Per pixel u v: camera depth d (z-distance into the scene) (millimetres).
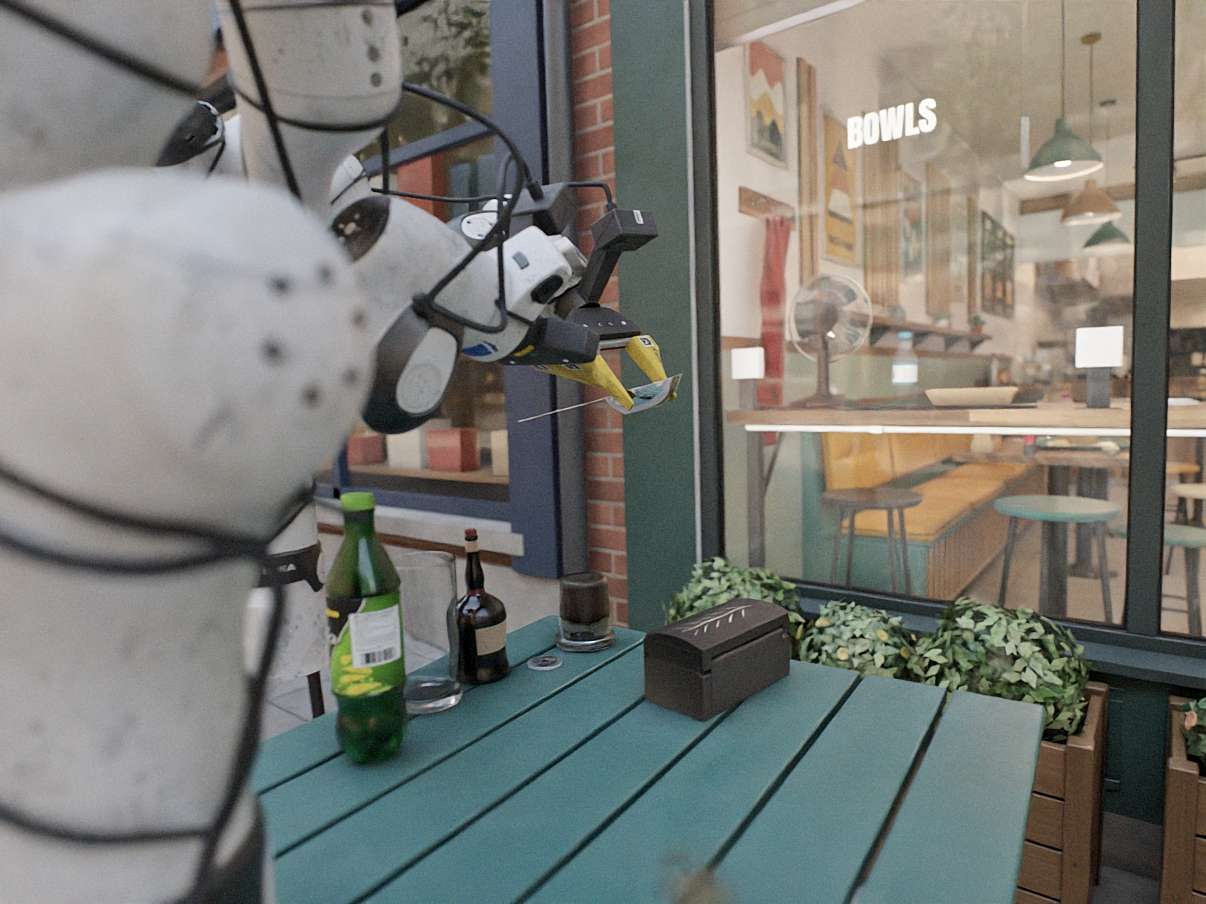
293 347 209
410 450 3229
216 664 265
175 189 202
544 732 670
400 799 566
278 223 214
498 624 786
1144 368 1416
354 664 602
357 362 237
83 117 266
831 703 710
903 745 623
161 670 243
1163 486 1428
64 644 221
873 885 451
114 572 195
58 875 231
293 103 458
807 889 450
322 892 461
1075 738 1230
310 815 547
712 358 2011
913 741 629
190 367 191
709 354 2014
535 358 741
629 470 2192
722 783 574
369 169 3001
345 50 449
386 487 4003
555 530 2342
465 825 535
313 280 217
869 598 1794
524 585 2476
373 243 529
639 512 2182
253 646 796
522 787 588
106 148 285
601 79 2135
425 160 3007
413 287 559
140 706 240
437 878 471
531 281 640
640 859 485
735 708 723
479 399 3481
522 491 2416
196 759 260
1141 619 1453
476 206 2900
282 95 455
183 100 290
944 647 1420
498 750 639
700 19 1943
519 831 520
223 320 195
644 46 2035
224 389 197
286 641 808
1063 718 1258
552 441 2320
